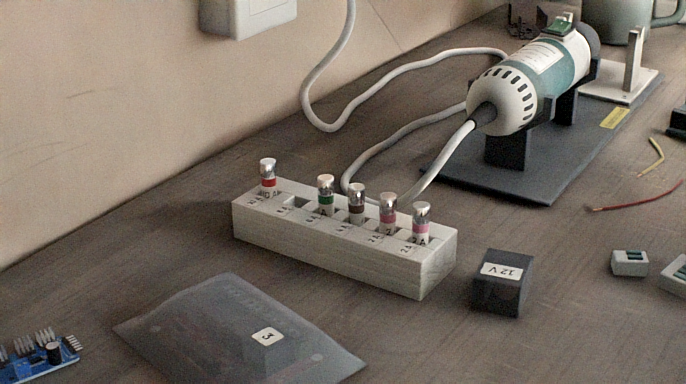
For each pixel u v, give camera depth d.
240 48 0.691
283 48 0.738
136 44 0.596
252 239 0.561
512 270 0.497
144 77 0.611
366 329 0.484
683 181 0.644
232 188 0.631
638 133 0.722
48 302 0.502
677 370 0.448
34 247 0.562
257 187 0.576
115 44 0.579
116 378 0.443
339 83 0.824
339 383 0.443
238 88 0.702
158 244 0.562
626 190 0.630
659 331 0.479
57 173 0.565
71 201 0.581
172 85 0.637
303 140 0.705
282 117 0.762
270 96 0.740
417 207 0.505
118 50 0.583
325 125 0.692
